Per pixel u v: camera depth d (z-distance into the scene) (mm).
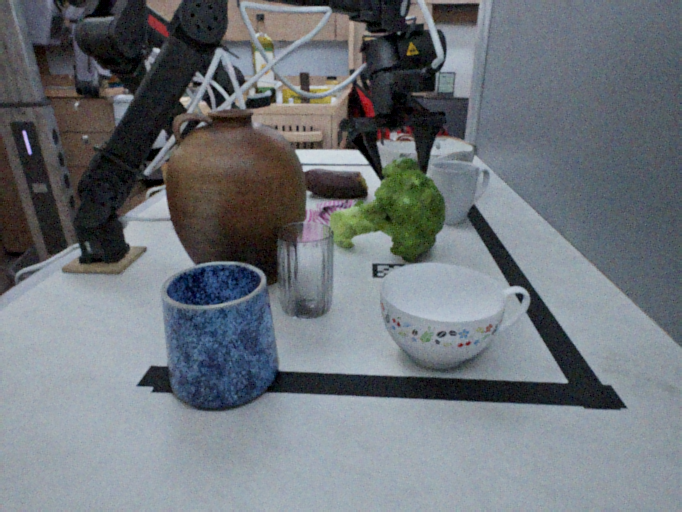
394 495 317
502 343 485
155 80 579
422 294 503
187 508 308
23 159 1706
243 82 1076
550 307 555
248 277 427
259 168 518
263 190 521
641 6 565
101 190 600
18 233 2579
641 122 559
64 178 1801
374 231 693
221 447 356
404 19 626
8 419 383
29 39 1635
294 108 1560
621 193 599
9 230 2576
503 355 466
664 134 515
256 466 339
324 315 537
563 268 656
